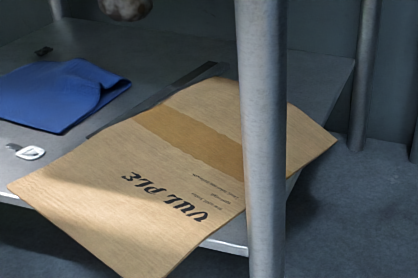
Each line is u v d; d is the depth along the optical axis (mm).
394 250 693
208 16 866
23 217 712
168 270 420
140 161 528
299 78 722
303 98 672
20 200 479
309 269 657
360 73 799
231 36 878
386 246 699
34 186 488
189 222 456
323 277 646
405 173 845
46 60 732
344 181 818
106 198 478
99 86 622
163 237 441
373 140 926
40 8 945
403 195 795
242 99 313
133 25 915
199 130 570
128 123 570
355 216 748
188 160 536
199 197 486
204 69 711
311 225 727
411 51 811
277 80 300
